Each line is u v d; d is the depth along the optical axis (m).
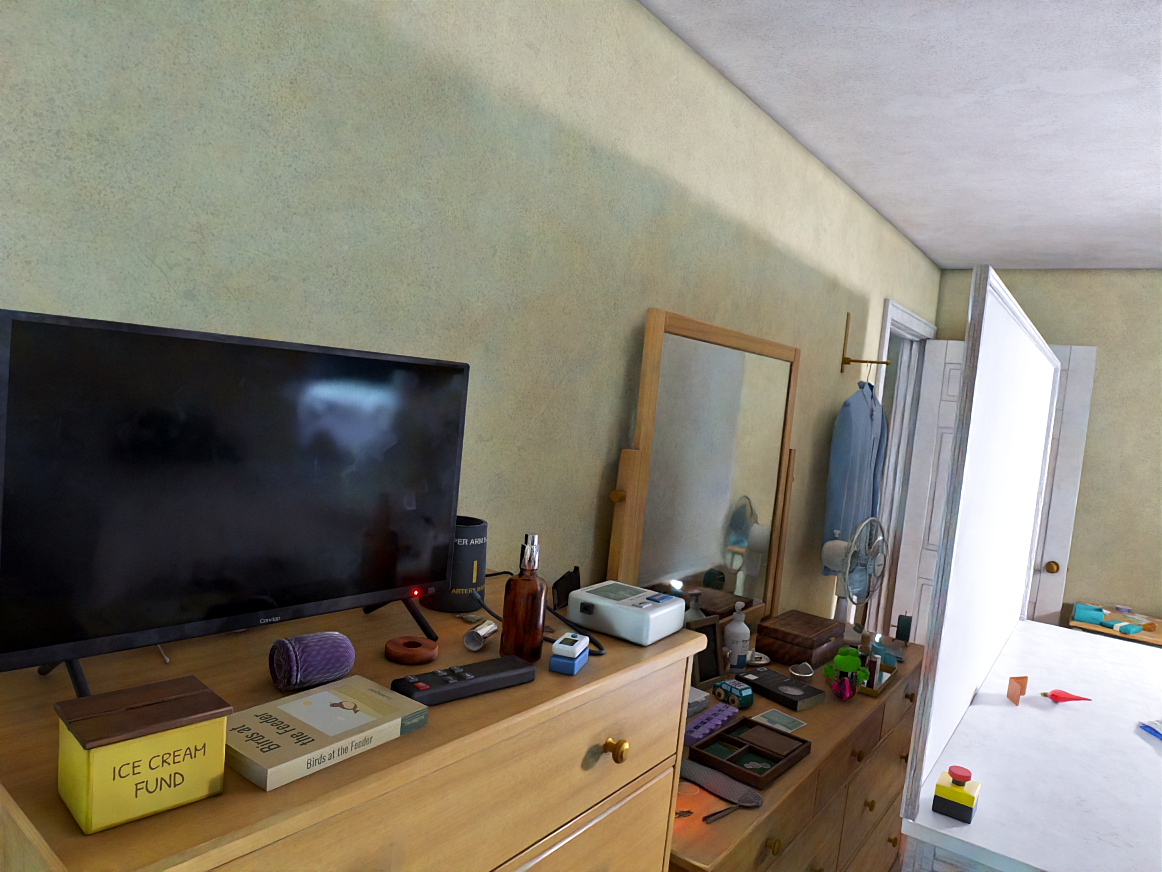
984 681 2.105
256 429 0.815
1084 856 1.248
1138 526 3.611
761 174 2.232
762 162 2.228
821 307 2.747
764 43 1.781
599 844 0.977
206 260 0.973
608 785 0.977
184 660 0.839
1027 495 2.502
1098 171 2.367
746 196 2.170
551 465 1.598
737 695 1.853
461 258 1.327
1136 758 1.663
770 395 2.288
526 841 0.848
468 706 0.801
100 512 0.702
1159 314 3.566
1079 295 3.771
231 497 0.801
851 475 2.846
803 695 1.912
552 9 1.435
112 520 0.711
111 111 0.861
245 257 1.014
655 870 1.117
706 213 1.997
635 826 1.050
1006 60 1.723
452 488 1.046
